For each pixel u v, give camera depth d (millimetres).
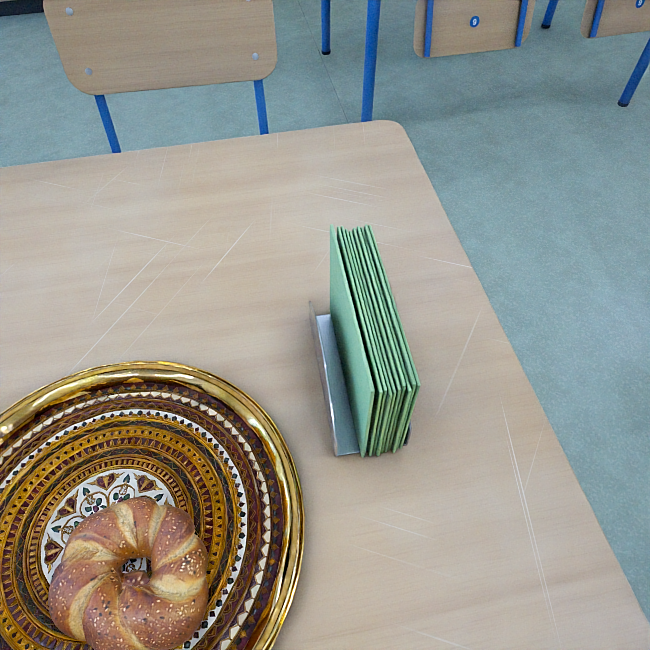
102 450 440
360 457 439
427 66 2262
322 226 602
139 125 2021
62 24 843
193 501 415
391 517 410
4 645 359
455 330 514
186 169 664
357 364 382
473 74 2220
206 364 493
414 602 375
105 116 951
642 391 1325
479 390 475
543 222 1688
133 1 837
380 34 2433
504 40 1571
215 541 398
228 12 867
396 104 2092
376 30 1611
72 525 405
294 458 438
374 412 373
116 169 666
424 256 573
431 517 409
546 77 2202
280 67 2266
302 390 476
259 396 473
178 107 2091
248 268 564
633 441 1246
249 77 937
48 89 2177
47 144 1954
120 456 438
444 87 2163
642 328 1440
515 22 1544
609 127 1990
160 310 532
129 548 371
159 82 920
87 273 562
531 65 2260
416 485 424
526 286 1531
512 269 1570
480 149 1916
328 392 414
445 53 1563
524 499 417
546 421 456
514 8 1518
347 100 2112
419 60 2292
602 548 395
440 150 1914
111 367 476
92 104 2109
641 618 368
